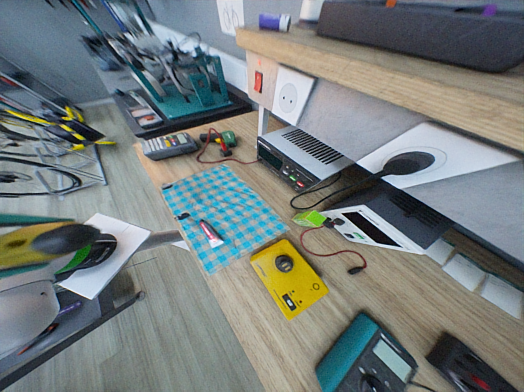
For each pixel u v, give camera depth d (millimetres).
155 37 835
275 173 421
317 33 160
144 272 977
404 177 153
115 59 1004
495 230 129
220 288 274
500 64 97
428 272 297
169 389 702
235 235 330
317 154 315
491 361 228
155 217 1201
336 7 134
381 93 116
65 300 704
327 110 177
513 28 86
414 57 123
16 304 211
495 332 247
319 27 154
